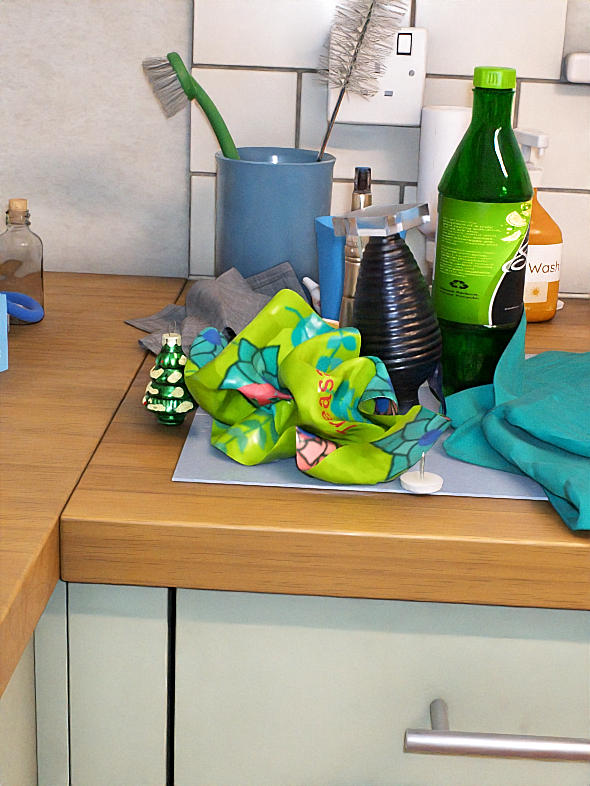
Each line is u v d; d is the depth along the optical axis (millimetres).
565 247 1274
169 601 778
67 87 1259
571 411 858
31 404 917
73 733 800
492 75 863
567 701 779
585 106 1235
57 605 775
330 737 793
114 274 1305
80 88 1259
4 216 1298
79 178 1284
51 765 808
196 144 1260
